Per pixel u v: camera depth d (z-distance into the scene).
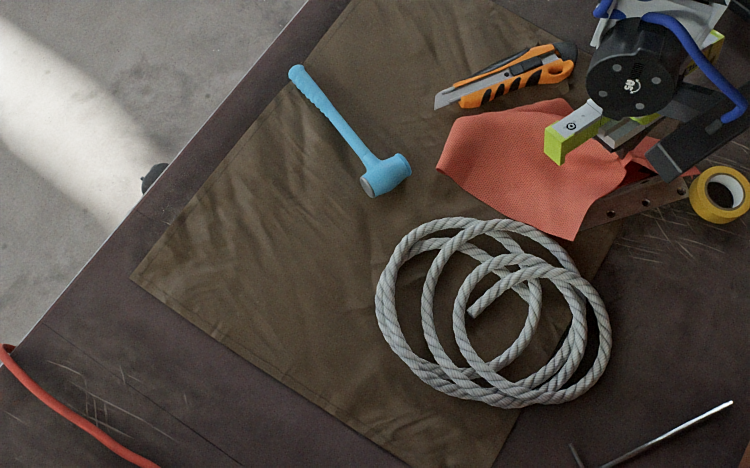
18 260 1.656
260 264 0.686
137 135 1.779
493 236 0.692
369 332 0.663
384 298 0.656
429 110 0.750
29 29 1.891
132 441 0.627
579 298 0.665
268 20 1.912
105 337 0.660
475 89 0.744
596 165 0.699
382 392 0.643
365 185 0.693
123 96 1.820
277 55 0.776
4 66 1.848
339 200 0.711
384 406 0.638
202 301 0.671
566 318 0.670
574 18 0.799
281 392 0.644
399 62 0.772
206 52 1.872
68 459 0.620
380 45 0.779
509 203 0.711
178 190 0.715
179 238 0.694
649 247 0.699
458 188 0.717
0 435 0.627
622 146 0.616
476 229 0.675
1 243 1.671
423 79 0.764
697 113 0.518
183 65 1.856
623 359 0.659
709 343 0.665
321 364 0.651
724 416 0.641
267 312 0.668
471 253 0.682
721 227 0.708
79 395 0.640
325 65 0.769
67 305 0.671
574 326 0.657
